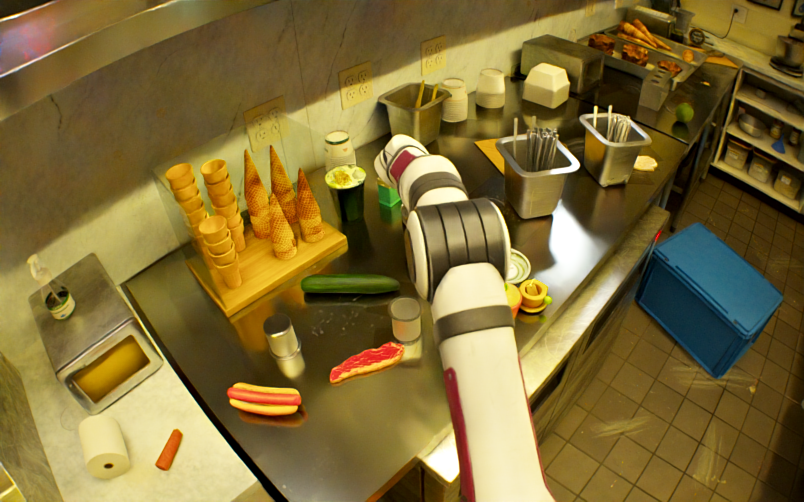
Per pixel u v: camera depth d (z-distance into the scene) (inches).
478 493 10.82
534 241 41.90
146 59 32.34
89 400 28.13
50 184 30.50
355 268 40.25
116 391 29.93
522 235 42.56
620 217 44.02
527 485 10.63
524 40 69.90
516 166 40.29
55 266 33.56
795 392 62.61
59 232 32.77
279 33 40.38
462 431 11.56
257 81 41.33
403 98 54.17
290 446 28.38
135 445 27.77
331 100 48.93
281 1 38.70
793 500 49.42
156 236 40.74
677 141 55.45
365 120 53.98
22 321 32.44
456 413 11.86
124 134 34.00
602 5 84.63
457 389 11.86
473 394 11.56
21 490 19.53
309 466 27.34
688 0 103.67
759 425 59.57
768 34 91.39
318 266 40.59
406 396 31.03
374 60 50.47
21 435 24.14
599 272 41.78
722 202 104.12
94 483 25.12
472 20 58.85
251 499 28.34
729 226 97.08
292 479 26.65
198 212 35.41
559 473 59.73
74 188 32.41
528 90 62.71
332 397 31.12
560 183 41.44
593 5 81.28
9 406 25.08
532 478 10.76
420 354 33.54
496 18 62.25
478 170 50.58
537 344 36.34
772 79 84.81
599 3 83.28
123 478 25.74
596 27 86.77
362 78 50.12
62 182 31.31
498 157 52.16
